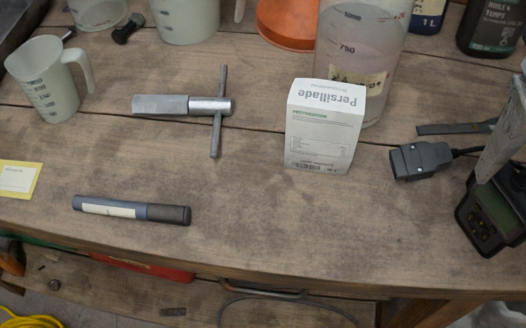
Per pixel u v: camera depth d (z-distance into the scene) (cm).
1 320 115.6
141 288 108.3
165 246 42.2
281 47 57.6
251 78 54.7
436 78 54.7
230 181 46.4
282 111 51.6
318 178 46.5
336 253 41.7
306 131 41.1
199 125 50.6
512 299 40.7
